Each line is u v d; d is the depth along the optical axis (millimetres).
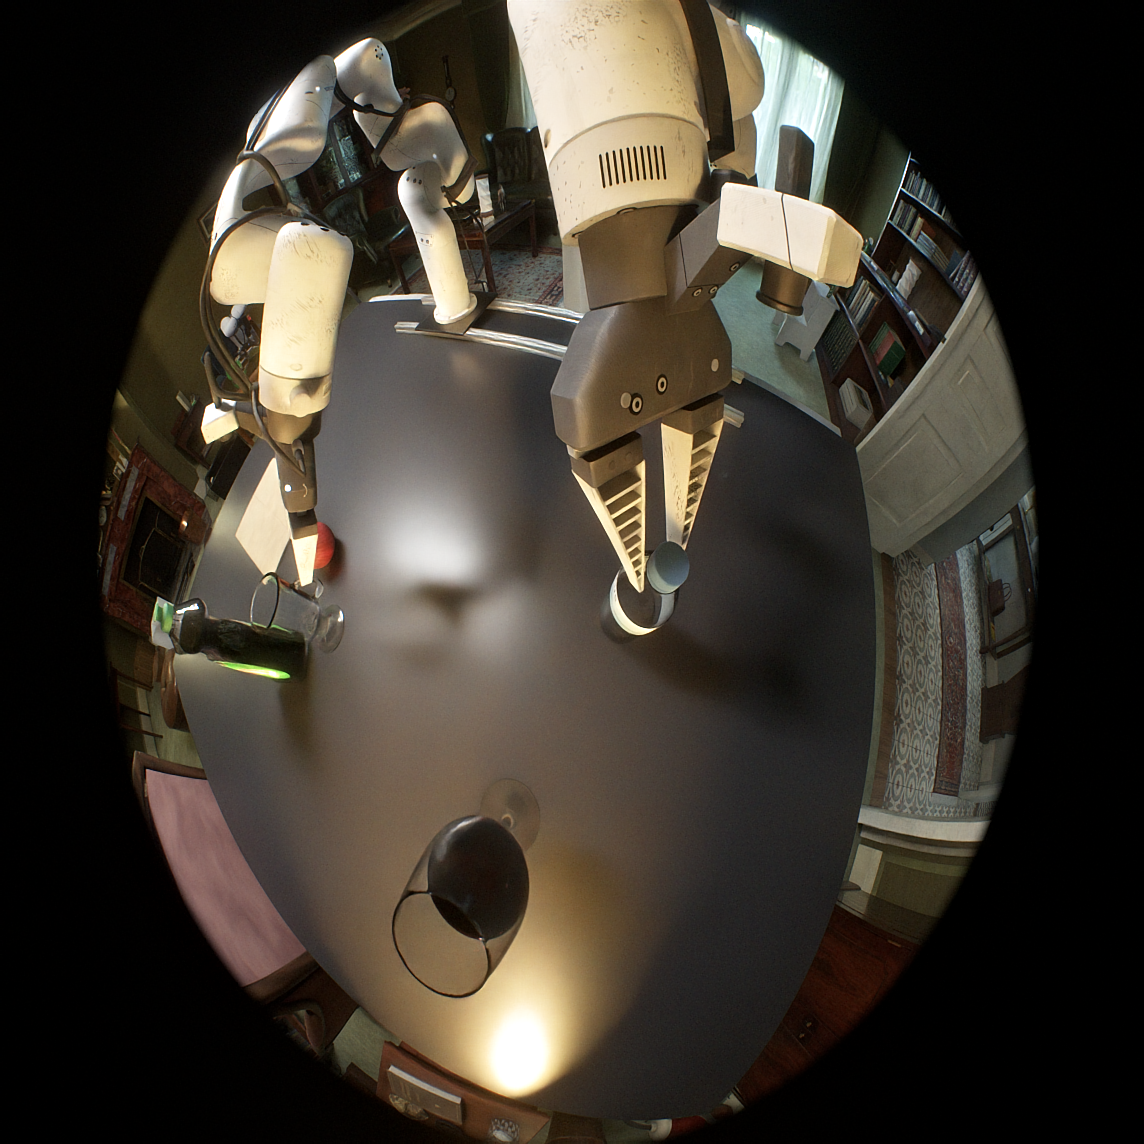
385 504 453
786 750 307
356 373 600
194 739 280
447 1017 186
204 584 415
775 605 375
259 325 1544
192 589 411
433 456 483
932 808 593
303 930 201
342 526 443
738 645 360
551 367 551
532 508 439
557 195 83
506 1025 190
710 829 284
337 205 1567
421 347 608
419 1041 156
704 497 439
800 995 339
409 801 303
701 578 394
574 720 338
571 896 266
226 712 318
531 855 284
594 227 86
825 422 510
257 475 515
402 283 2031
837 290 1370
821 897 219
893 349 889
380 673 359
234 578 417
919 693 865
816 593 378
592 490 139
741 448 473
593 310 115
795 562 397
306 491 202
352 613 389
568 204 81
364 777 310
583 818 299
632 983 216
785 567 394
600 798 306
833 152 881
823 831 258
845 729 303
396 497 457
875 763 807
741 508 431
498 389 534
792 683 336
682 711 336
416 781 312
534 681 355
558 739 331
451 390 541
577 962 232
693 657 358
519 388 532
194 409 1188
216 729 302
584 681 354
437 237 437
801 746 306
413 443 497
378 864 269
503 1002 206
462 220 1638
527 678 357
